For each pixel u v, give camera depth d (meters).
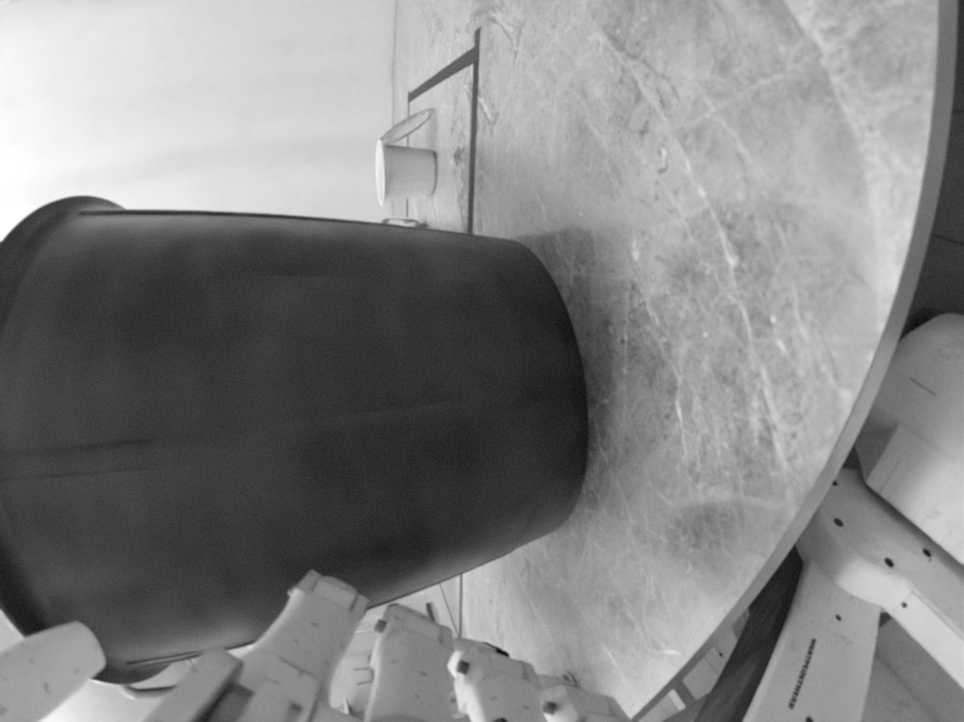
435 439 0.161
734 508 0.114
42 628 0.087
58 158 0.485
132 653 0.120
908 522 0.249
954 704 0.163
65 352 0.104
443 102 0.373
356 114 0.670
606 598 0.190
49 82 0.420
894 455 0.260
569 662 0.234
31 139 0.444
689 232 0.124
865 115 0.061
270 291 0.149
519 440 0.179
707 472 0.126
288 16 0.548
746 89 0.090
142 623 0.114
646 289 0.149
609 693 0.186
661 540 0.150
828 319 0.082
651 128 0.131
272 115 0.619
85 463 0.099
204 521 0.120
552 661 0.261
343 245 0.181
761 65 0.083
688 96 0.111
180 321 0.128
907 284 0.066
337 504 0.144
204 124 0.580
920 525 0.228
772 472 0.101
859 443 0.333
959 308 0.371
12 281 0.101
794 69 0.074
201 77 0.544
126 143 0.535
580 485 0.207
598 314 0.182
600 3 0.138
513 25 0.213
